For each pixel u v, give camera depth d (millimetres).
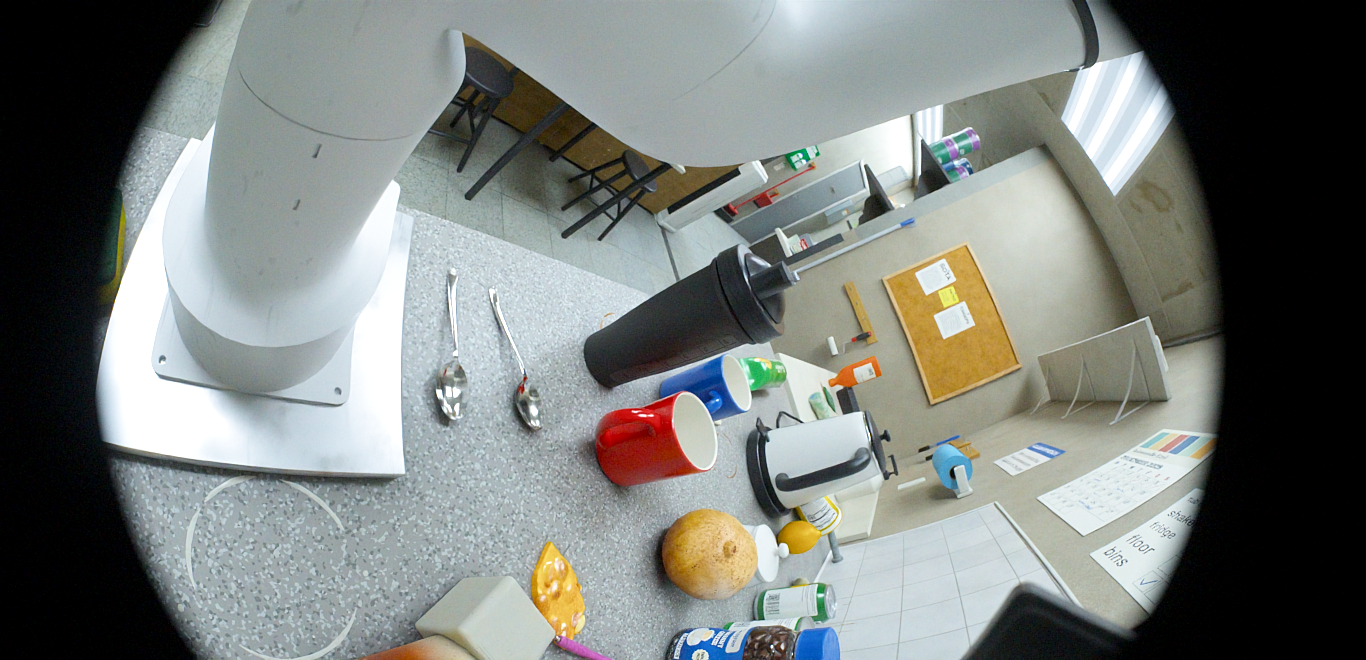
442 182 1446
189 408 103
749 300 316
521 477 297
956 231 1883
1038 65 66
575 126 2102
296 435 156
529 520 285
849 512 1193
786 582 618
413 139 99
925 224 1995
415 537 205
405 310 263
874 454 564
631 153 2088
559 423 356
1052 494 555
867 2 81
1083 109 995
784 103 98
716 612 424
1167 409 443
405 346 254
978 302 1774
